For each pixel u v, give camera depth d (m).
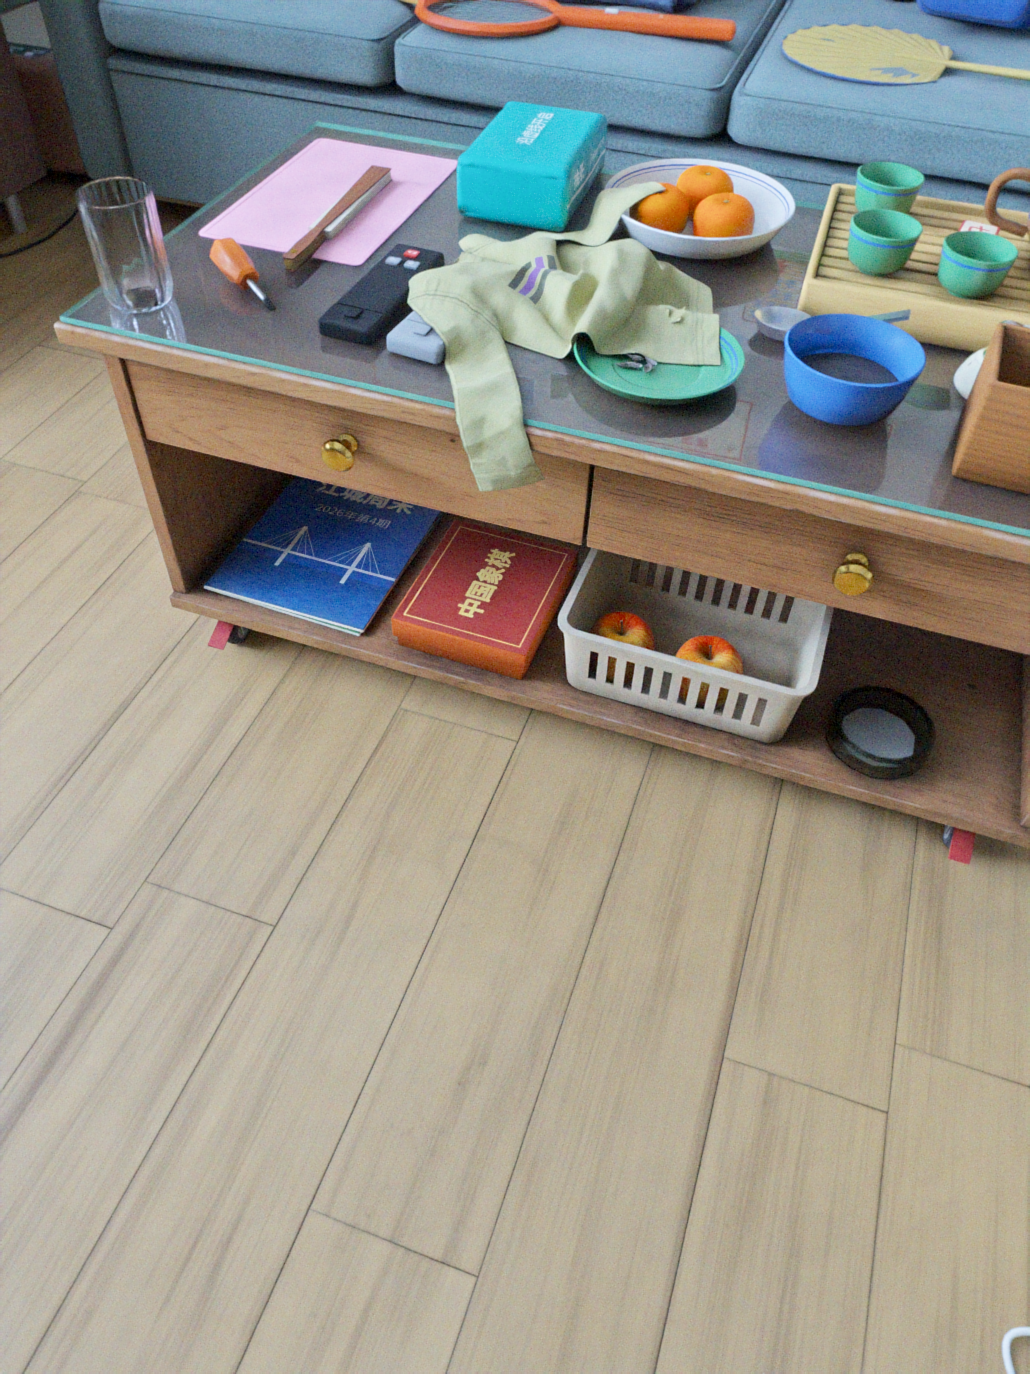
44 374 1.697
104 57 1.846
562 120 1.128
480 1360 0.790
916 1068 0.952
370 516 1.317
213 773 1.159
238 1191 0.866
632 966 1.014
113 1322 0.800
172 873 1.071
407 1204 0.863
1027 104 1.483
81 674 1.254
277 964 1.005
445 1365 0.787
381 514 1.320
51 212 2.102
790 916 1.055
